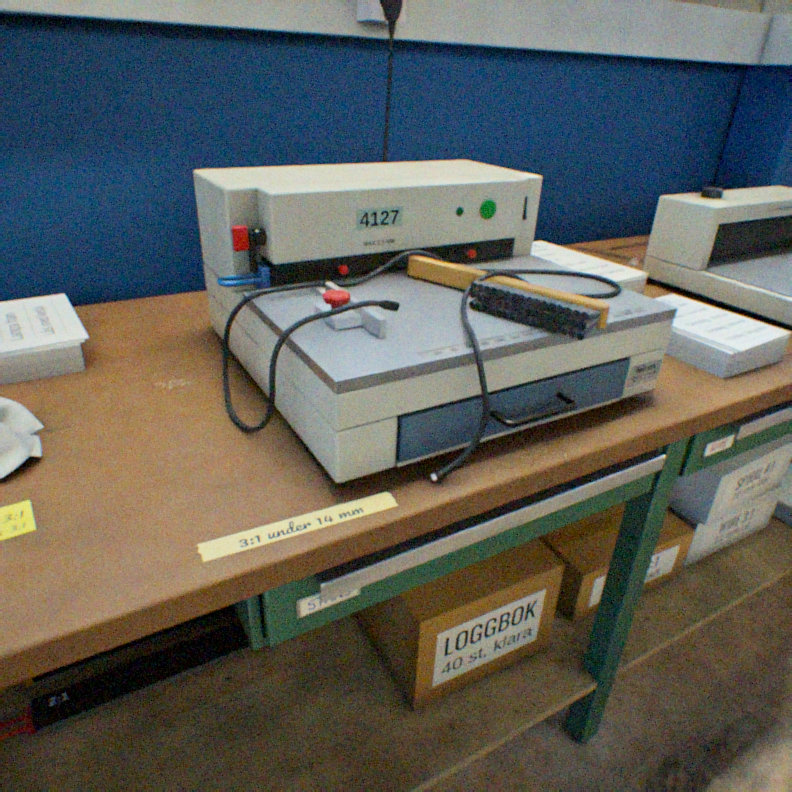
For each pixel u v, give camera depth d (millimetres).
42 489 603
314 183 788
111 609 474
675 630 1228
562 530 1291
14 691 1058
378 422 599
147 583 499
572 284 840
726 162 1847
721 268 1207
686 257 1210
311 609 633
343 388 559
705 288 1188
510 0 1238
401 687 1078
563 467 686
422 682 1023
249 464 654
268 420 670
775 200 1234
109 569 511
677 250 1224
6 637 447
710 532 1376
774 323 1109
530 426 721
